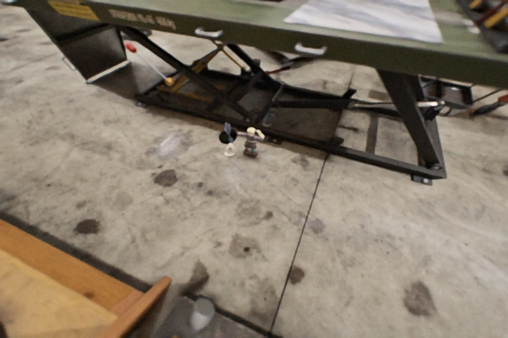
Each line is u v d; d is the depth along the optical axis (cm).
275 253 54.3
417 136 55.1
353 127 88.7
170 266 51.8
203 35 37.3
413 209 63.4
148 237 56.4
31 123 86.7
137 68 120.4
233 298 47.6
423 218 61.5
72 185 67.0
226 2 42.5
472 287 49.9
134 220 59.6
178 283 49.4
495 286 50.1
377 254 54.6
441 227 59.8
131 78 112.7
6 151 76.2
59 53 131.9
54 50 134.7
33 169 70.9
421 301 47.9
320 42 32.9
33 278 33.7
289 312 46.1
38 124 86.4
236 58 131.6
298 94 101.6
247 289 48.8
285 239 56.7
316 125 89.1
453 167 74.8
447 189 68.5
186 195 65.3
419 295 48.6
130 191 65.9
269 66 125.0
